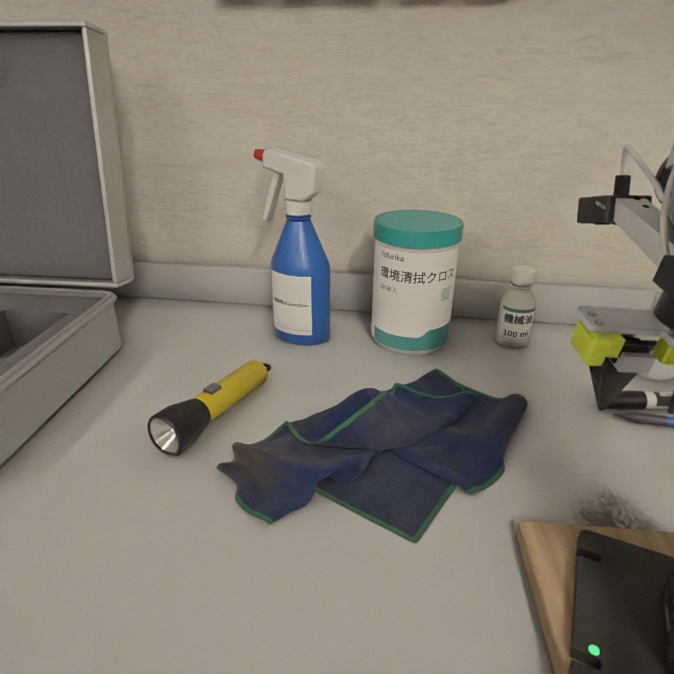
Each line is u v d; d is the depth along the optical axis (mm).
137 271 816
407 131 683
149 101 713
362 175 717
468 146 681
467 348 688
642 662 296
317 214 752
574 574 358
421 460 474
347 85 668
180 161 745
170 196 771
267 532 411
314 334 685
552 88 637
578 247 719
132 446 504
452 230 601
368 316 777
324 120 692
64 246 659
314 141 706
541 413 556
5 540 402
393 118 678
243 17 650
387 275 635
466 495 448
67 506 434
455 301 762
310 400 577
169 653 325
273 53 664
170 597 359
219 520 421
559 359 662
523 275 648
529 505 437
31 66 593
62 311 615
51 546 398
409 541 403
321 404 570
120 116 728
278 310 685
